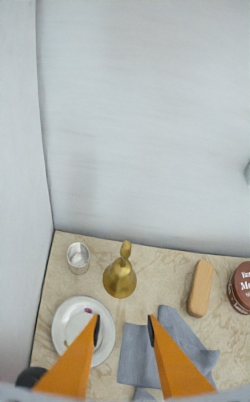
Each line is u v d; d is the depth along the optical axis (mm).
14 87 217
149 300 437
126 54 269
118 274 407
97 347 373
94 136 353
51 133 352
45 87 301
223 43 245
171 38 251
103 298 427
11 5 163
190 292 431
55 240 473
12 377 262
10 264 265
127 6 229
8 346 256
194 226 475
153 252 492
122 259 388
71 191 433
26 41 217
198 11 224
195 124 326
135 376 356
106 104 317
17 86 223
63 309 392
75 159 383
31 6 203
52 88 302
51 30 248
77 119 334
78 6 229
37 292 393
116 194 430
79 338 145
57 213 478
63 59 274
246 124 315
